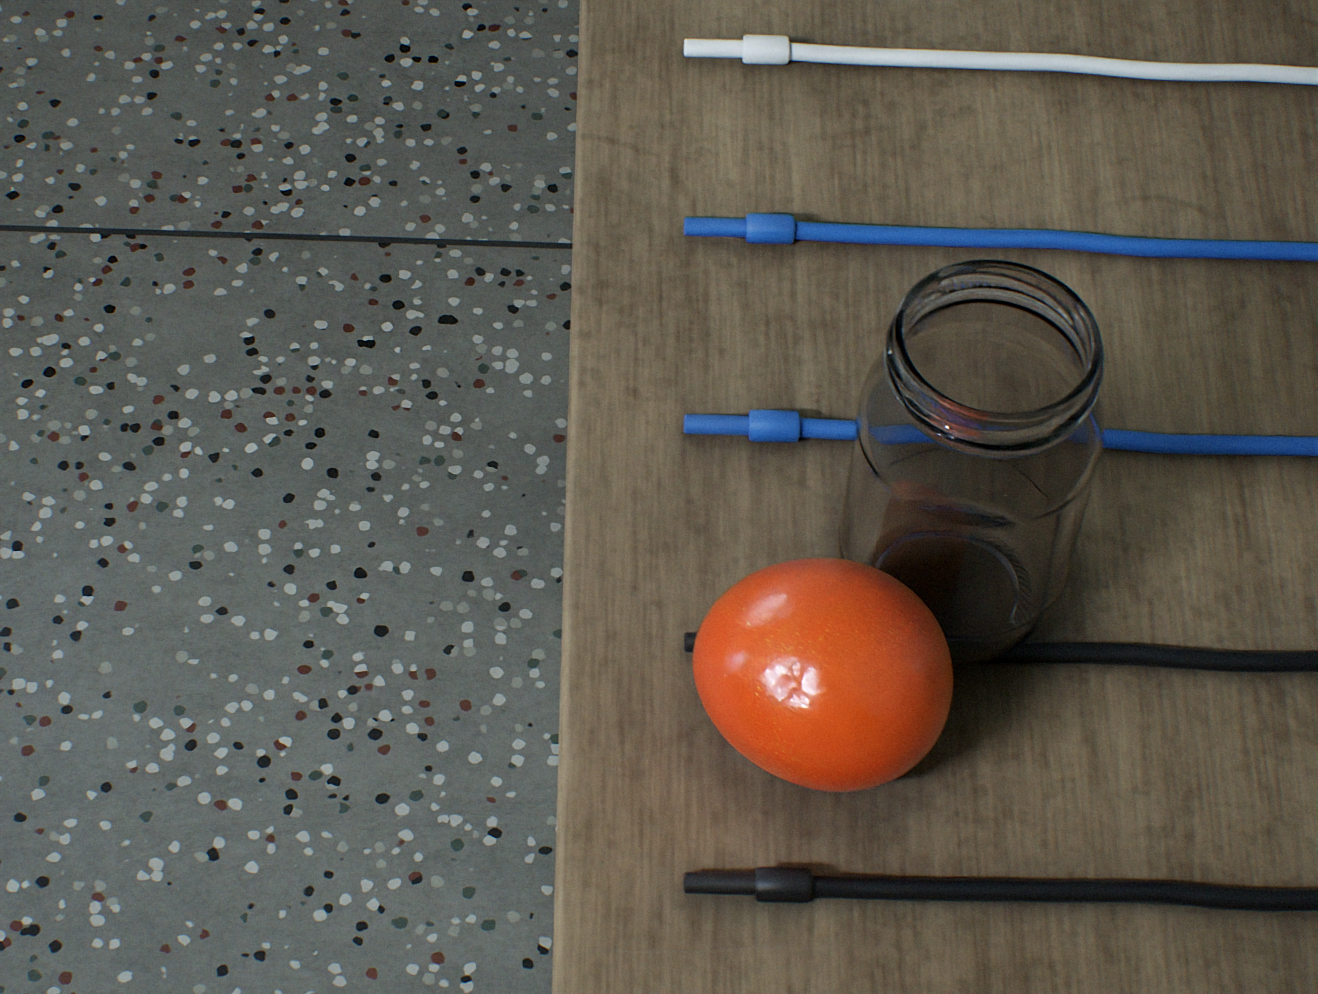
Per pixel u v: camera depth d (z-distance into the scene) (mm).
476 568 1960
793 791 972
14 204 2122
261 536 1968
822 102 1144
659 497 1036
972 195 1120
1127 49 1167
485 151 2166
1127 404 1067
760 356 1073
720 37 1162
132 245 2104
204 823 1845
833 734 915
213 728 1884
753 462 1046
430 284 2094
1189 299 1096
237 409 2026
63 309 2069
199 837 1839
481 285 2095
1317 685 1003
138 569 1950
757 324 1081
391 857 1837
